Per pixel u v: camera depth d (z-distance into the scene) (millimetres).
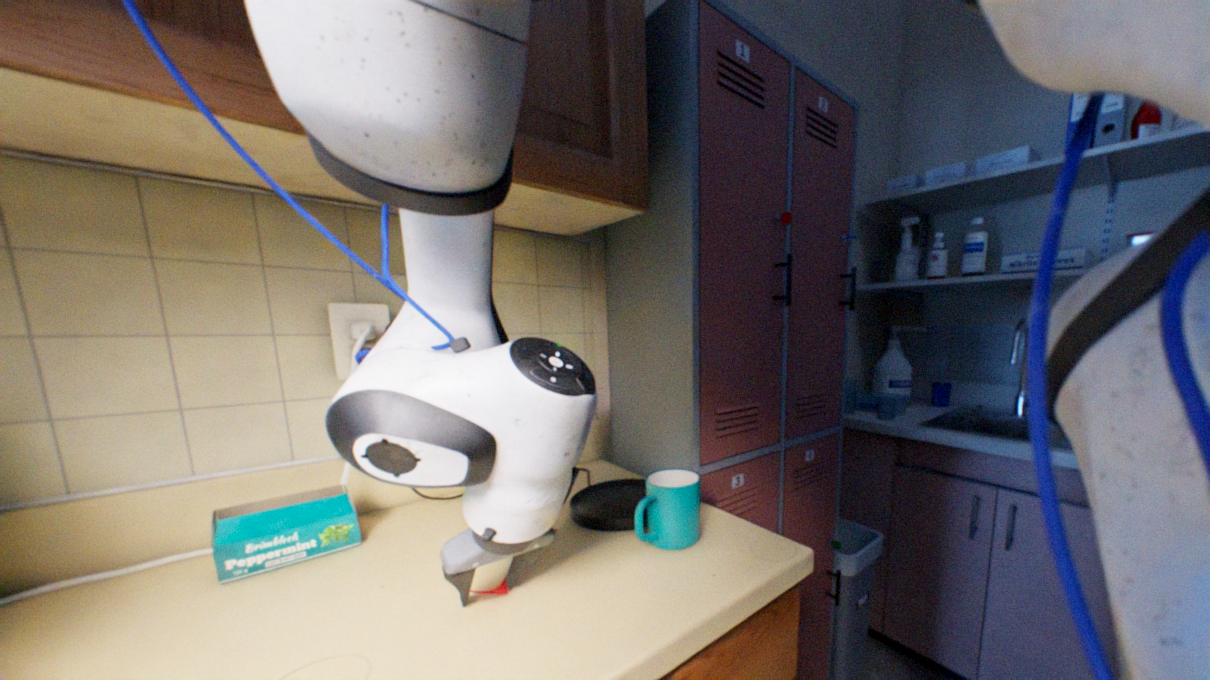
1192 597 119
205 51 390
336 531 601
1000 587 1299
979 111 1708
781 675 635
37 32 333
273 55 180
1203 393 103
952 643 1418
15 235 490
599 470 957
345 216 682
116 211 535
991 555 1307
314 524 584
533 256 889
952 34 1746
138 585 527
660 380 897
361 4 167
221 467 620
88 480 543
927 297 1920
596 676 391
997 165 1433
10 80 349
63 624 458
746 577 548
